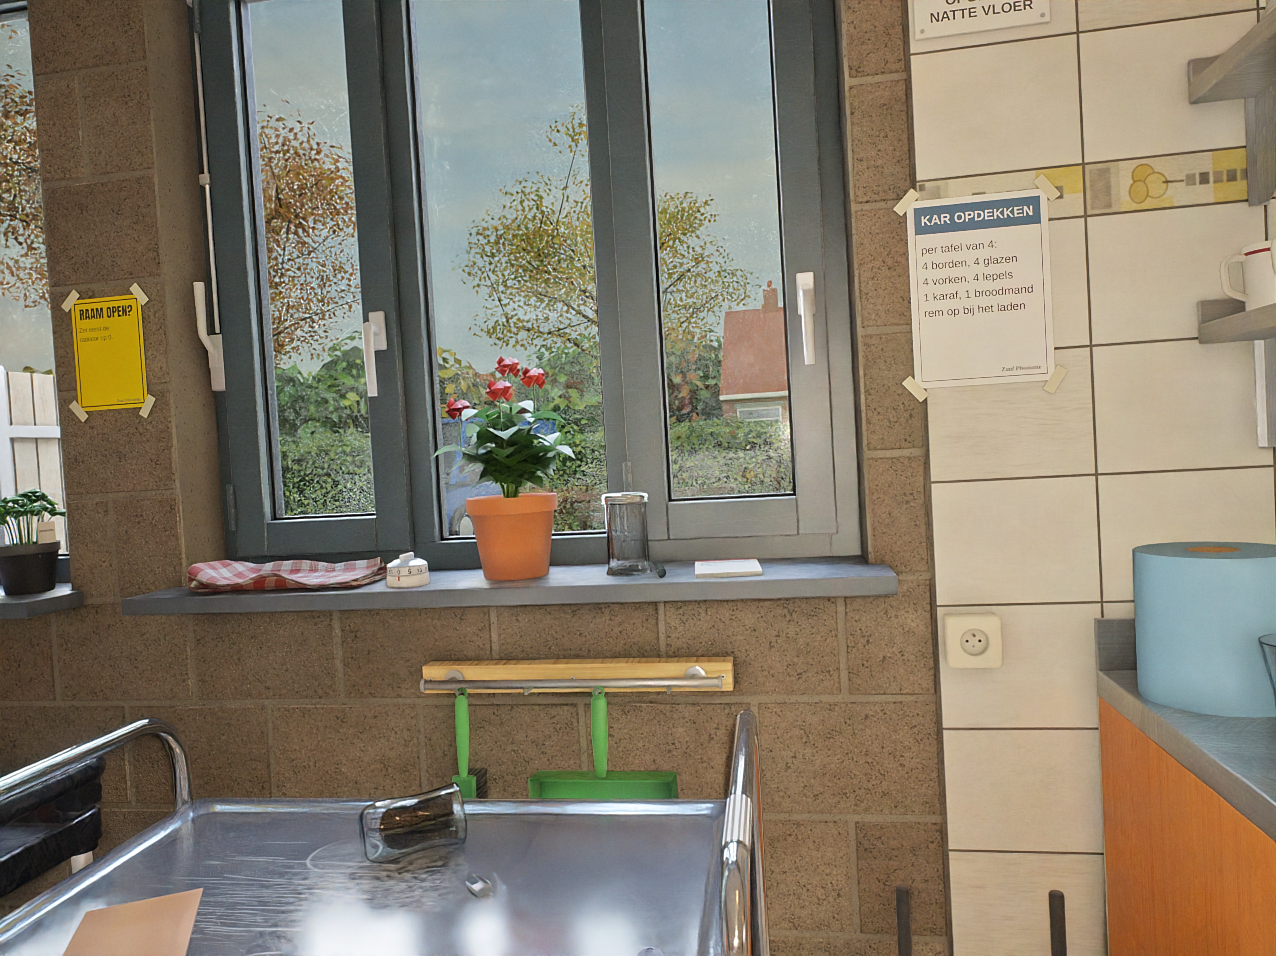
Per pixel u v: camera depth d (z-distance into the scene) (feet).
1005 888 4.653
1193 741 3.391
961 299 4.572
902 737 4.718
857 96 4.631
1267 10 3.910
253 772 5.405
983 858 4.666
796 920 4.859
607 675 4.859
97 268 5.464
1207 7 4.325
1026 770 4.612
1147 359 4.433
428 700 5.198
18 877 3.772
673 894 3.135
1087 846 4.573
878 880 4.769
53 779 3.773
